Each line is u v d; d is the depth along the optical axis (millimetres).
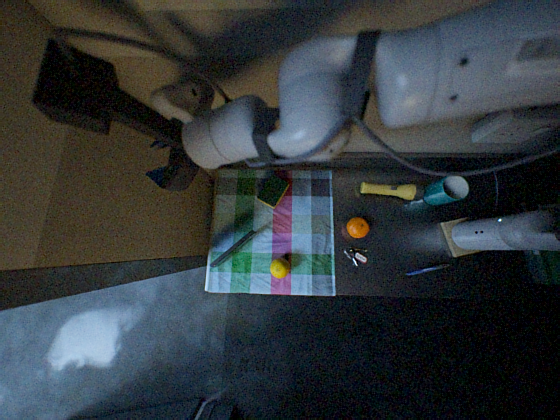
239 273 640
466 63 123
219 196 692
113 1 253
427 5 250
